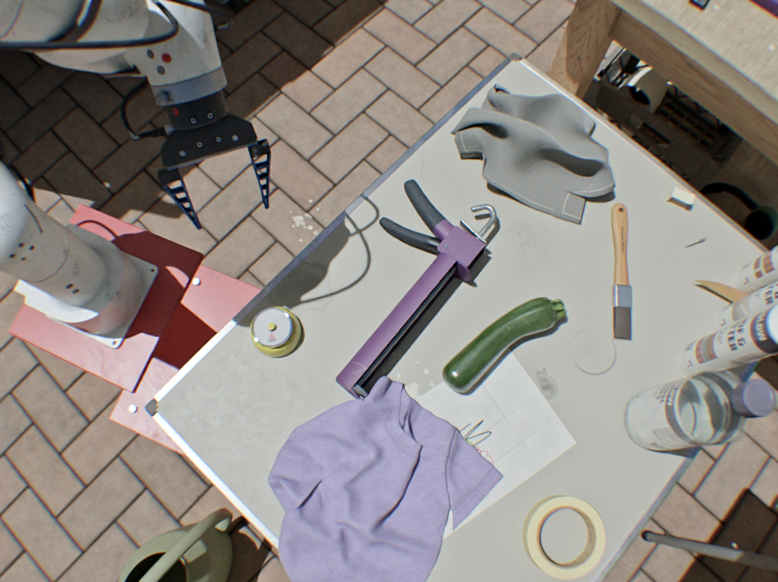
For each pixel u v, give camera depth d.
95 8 0.427
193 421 0.757
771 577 1.334
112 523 1.366
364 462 0.726
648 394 0.708
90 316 0.711
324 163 1.656
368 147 1.673
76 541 1.346
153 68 0.549
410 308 0.749
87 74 1.745
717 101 0.868
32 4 0.387
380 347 0.733
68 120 1.694
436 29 1.802
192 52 0.544
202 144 0.613
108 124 1.691
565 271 0.826
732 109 0.857
